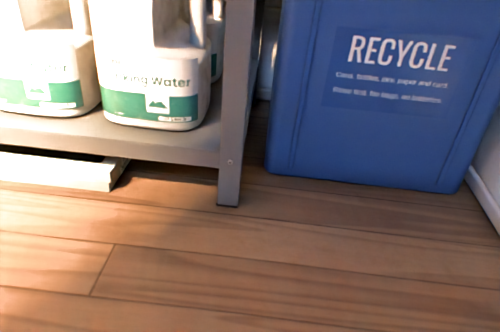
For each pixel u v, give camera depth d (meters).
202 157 0.567
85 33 0.582
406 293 0.505
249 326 0.448
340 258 0.544
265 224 0.587
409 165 0.660
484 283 0.530
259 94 0.940
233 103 0.514
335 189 0.675
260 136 0.804
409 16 0.533
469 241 0.596
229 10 0.451
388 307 0.485
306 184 0.679
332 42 0.559
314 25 0.546
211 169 0.693
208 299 0.472
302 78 0.591
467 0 0.517
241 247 0.545
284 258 0.535
